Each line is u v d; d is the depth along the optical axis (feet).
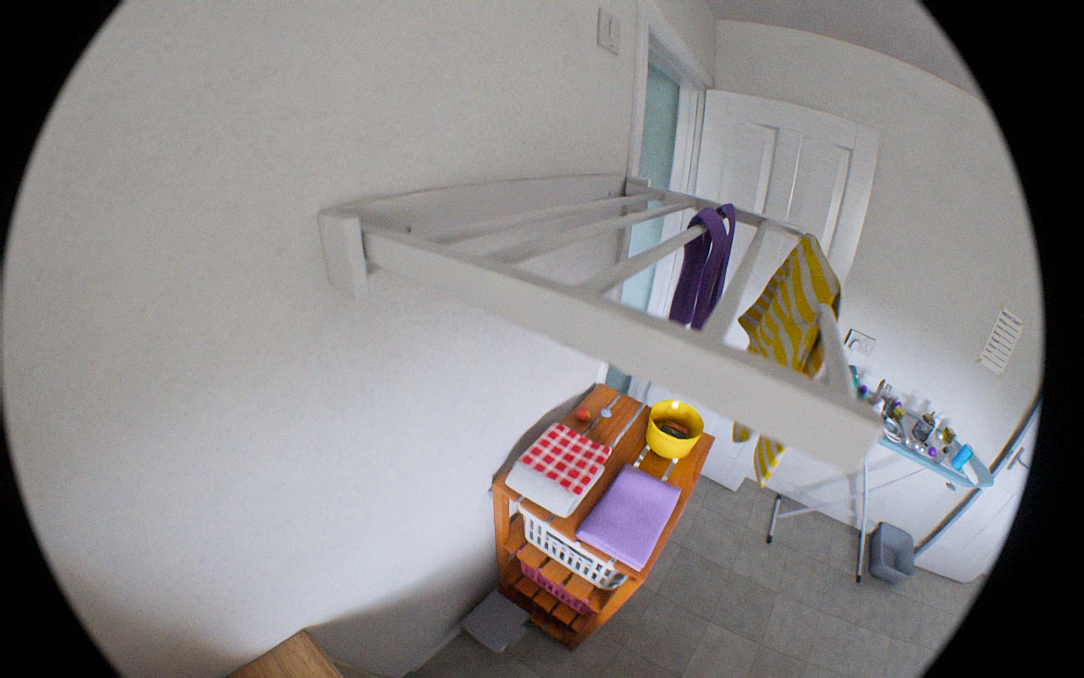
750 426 0.413
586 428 3.029
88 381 0.480
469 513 2.575
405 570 2.153
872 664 1.867
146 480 0.681
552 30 1.373
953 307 2.366
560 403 3.131
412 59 0.974
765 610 3.495
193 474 0.845
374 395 1.464
